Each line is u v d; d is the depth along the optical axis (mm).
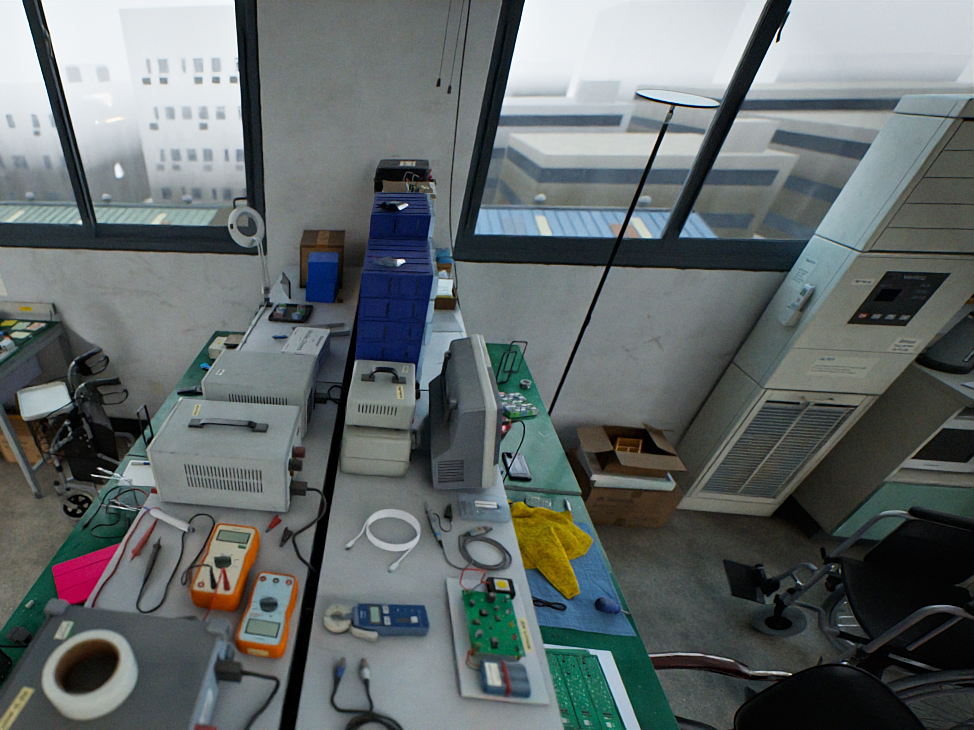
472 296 2477
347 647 802
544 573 1345
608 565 1380
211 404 1096
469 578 908
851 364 2123
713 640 2132
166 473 1001
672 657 1340
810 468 2479
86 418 2274
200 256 2557
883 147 1810
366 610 826
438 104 1923
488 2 1719
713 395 2562
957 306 1923
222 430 1015
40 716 607
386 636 817
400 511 1018
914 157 1699
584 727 1037
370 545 974
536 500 1577
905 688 1544
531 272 2361
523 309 2480
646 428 2453
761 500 2643
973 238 1781
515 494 1616
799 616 2023
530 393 2098
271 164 2146
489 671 733
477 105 1907
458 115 1936
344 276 2246
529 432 1872
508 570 921
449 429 1054
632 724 1044
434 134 1987
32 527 2722
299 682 855
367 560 944
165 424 1033
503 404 2010
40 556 2556
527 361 2655
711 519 2702
